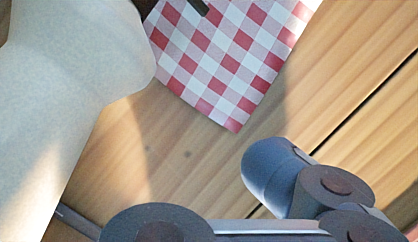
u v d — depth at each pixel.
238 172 0.254
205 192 0.260
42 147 0.150
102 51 0.157
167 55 0.230
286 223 0.057
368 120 0.237
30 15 0.156
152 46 0.229
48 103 0.152
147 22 0.225
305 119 0.239
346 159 0.246
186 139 0.249
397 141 0.240
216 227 0.054
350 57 0.226
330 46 0.225
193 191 0.260
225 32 0.224
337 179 0.083
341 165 0.247
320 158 0.247
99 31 0.154
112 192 0.264
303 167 0.087
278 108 0.238
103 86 0.167
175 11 0.221
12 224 0.143
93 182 0.263
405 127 0.237
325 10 0.219
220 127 0.244
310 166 0.087
